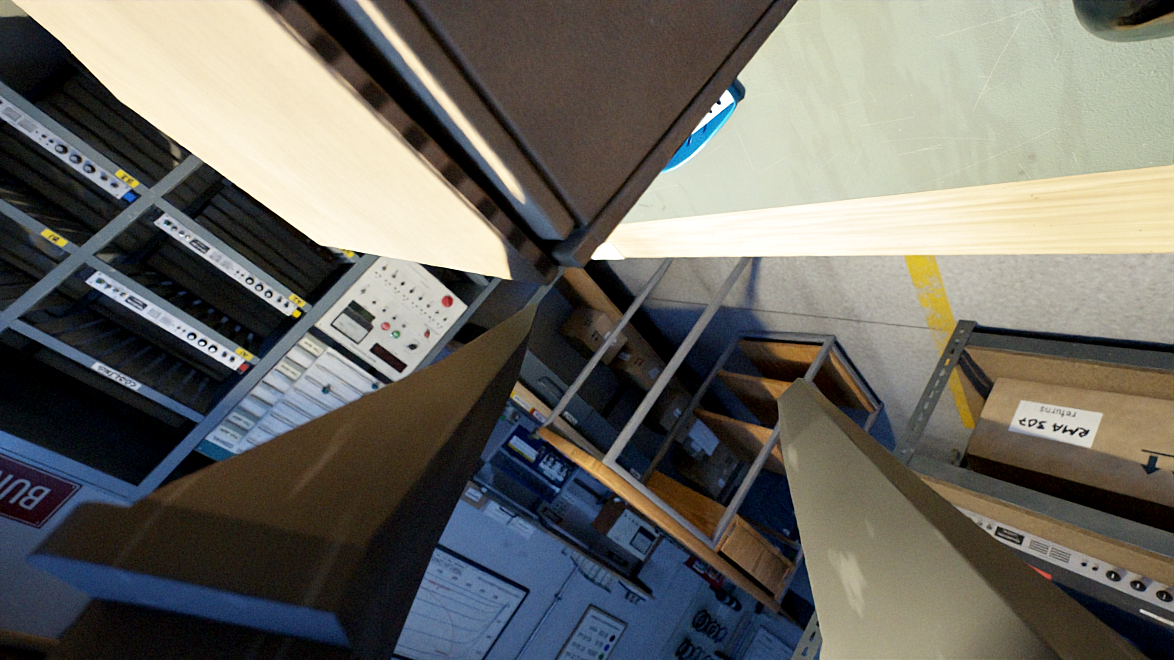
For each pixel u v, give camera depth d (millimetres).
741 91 196
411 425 62
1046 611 66
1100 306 1066
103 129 1677
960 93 148
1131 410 1071
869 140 179
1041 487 1153
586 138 65
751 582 1655
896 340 1595
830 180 204
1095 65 124
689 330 2597
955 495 1118
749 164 225
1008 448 1180
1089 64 125
